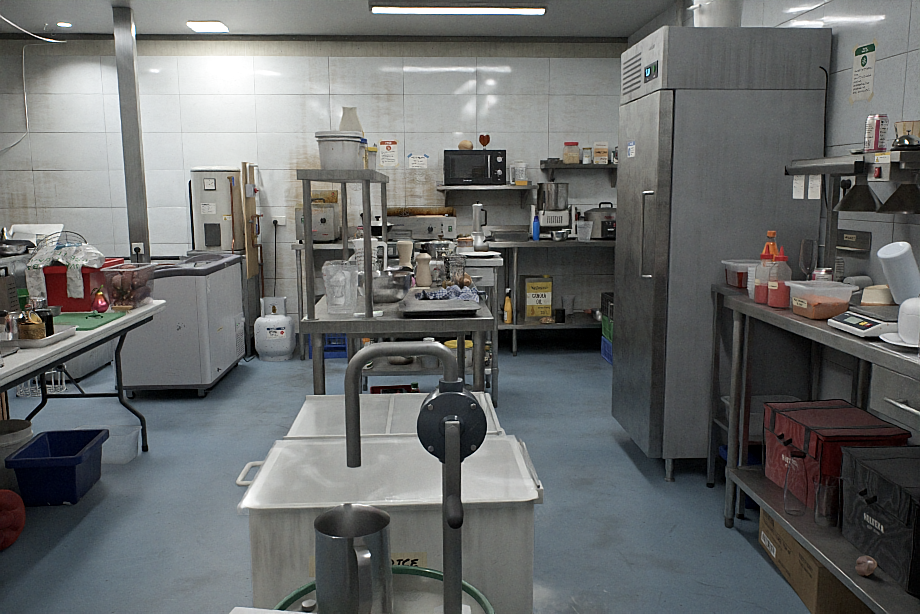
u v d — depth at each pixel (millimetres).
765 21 3792
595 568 2639
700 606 2396
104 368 5667
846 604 2312
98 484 3421
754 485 2746
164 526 2989
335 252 6405
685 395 3324
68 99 6096
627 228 3640
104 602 2438
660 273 3235
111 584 2549
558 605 2406
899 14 2736
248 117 6198
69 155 6161
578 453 3789
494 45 6232
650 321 3295
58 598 2463
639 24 5784
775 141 3178
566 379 5265
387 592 1203
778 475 2735
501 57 6245
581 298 6590
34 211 6211
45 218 6224
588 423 4273
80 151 6161
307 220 2324
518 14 5432
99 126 6141
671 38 3090
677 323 3272
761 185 3203
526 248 6496
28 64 6038
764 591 2483
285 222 6332
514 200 6428
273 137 6234
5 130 6102
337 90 6208
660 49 3125
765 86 3141
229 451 3846
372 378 5322
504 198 6421
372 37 6162
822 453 2456
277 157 6260
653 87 3225
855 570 2132
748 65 3124
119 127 6151
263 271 6394
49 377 5173
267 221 6333
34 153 6142
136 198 5352
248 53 6128
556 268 6538
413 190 6365
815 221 3240
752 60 3122
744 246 3239
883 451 2300
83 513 3114
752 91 3141
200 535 2909
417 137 6302
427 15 5448
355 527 1277
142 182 5340
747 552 2749
